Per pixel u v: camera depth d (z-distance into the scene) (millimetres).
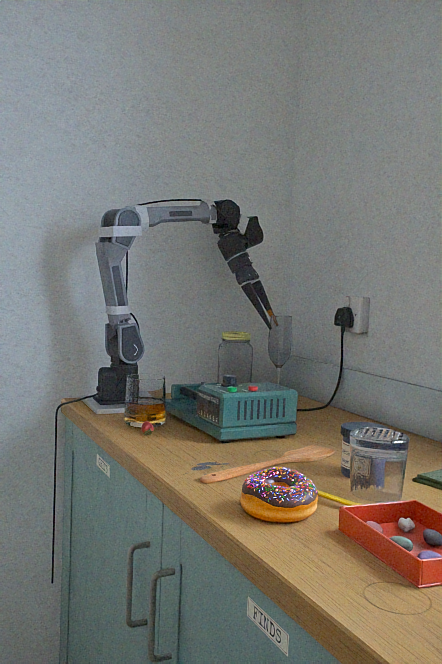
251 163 1777
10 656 1616
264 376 1860
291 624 701
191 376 1759
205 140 1712
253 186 1787
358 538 791
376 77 1526
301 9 1800
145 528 1110
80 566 1484
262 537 800
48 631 1652
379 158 1516
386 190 1494
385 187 1497
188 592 951
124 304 1484
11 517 1584
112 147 1606
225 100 1726
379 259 1515
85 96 1566
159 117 1651
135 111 1623
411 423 1379
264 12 1751
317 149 1734
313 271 1750
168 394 1690
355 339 1593
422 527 847
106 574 1308
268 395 1247
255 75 1757
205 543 891
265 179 1801
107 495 1303
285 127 1813
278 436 1287
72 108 1555
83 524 1462
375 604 649
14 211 1519
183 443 1217
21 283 1541
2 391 1546
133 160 1632
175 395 1474
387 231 1491
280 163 1817
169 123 1664
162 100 1650
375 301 1528
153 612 975
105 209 1613
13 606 1607
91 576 1404
